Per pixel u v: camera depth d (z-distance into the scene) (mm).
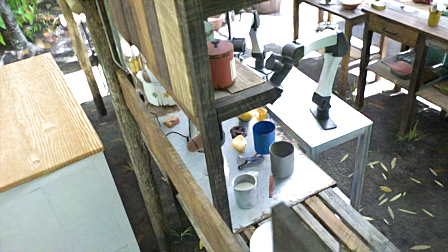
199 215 984
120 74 1485
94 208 1802
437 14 2446
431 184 2508
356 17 3002
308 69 3890
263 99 1097
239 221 1384
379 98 3361
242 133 1777
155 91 1968
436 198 2411
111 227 1913
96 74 4210
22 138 1747
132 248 2053
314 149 1757
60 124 1814
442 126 2977
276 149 1573
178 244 2288
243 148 1641
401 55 3055
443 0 2703
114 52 1481
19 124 1845
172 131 1864
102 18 1384
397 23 2562
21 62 2433
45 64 2377
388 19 2617
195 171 1618
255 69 2377
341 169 2690
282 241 508
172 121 1878
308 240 456
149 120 1210
